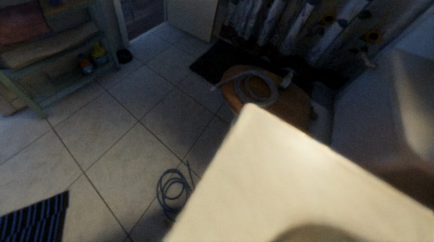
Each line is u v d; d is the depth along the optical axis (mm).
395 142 441
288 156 320
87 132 1106
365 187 292
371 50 1132
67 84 1260
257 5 1371
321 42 1272
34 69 968
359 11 1040
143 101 1297
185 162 1016
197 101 1328
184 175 968
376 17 1051
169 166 996
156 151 1050
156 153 1042
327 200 275
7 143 1029
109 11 1395
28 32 846
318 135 797
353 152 570
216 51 1762
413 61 615
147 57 1650
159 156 1031
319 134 801
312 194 280
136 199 879
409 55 641
